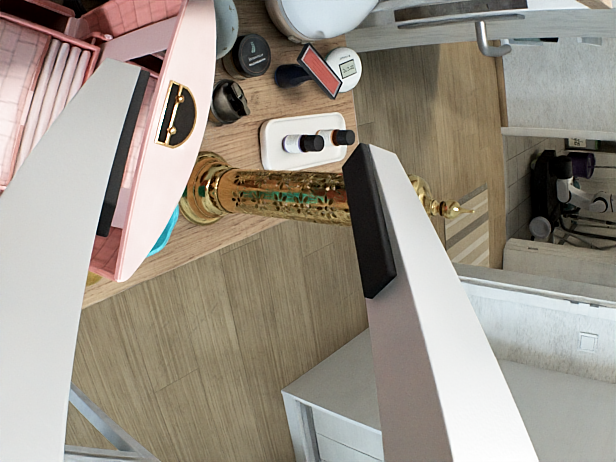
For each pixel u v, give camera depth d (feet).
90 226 0.188
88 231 0.186
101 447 4.696
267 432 6.580
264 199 1.690
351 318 7.678
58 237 0.177
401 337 0.257
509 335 6.399
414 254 0.281
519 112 10.943
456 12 2.319
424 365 0.235
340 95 2.605
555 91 10.161
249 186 1.739
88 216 0.191
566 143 16.079
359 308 7.801
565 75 9.863
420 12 2.452
